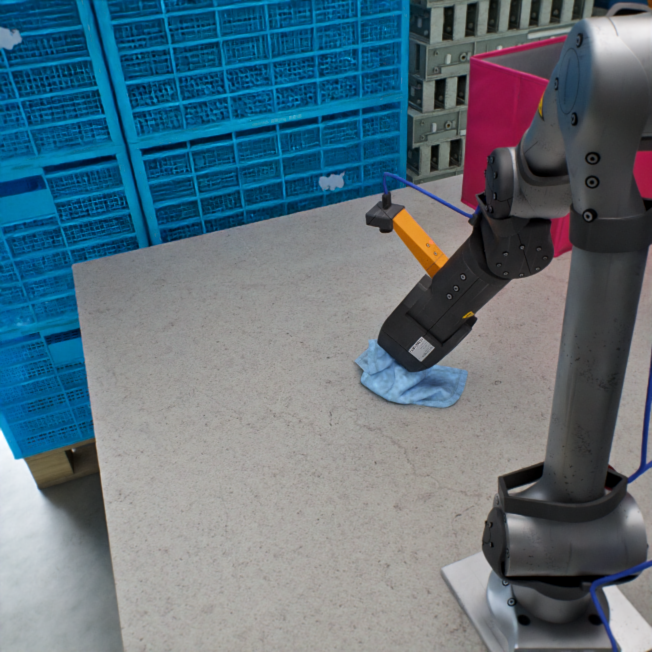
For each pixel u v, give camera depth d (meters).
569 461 0.462
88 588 1.438
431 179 1.985
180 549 0.661
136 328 0.996
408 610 0.590
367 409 0.813
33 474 1.653
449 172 1.988
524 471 0.517
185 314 1.019
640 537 0.483
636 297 0.404
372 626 0.580
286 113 1.365
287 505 0.698
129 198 1.344
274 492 0.714
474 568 0.611
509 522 0.494
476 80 1.124
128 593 0.624
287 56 1.304
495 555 0.509
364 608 0.595
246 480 0.731
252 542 0.662
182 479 0.738
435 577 0.615
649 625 0.555
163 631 0.590
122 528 0.688
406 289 1.035
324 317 0.986
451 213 1.245
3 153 1.227
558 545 0.485
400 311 0.749
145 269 1.146
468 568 0.611
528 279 1.034
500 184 0.559
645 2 2.156
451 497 0.691
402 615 0.587
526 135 0.524
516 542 0.489
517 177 0.555
